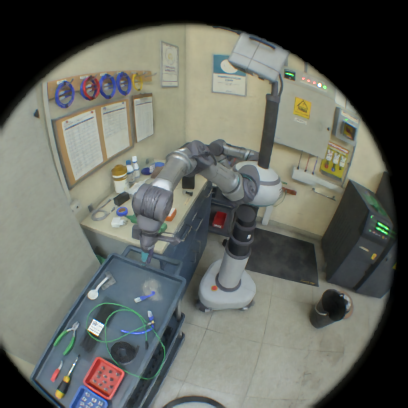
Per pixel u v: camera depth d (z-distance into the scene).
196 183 1.124
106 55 0.543
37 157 0.454
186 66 1.268
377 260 1.060
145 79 0.897
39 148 0.449
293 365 1.032
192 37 0.992
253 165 0.719
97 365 0.443
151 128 1.190
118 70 0.680
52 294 0.608
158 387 0.867
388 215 0.941
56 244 0.616
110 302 0.621
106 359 0.471
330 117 0.971
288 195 1.824
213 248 1.904
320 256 1.796
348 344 1.017
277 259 1.784
